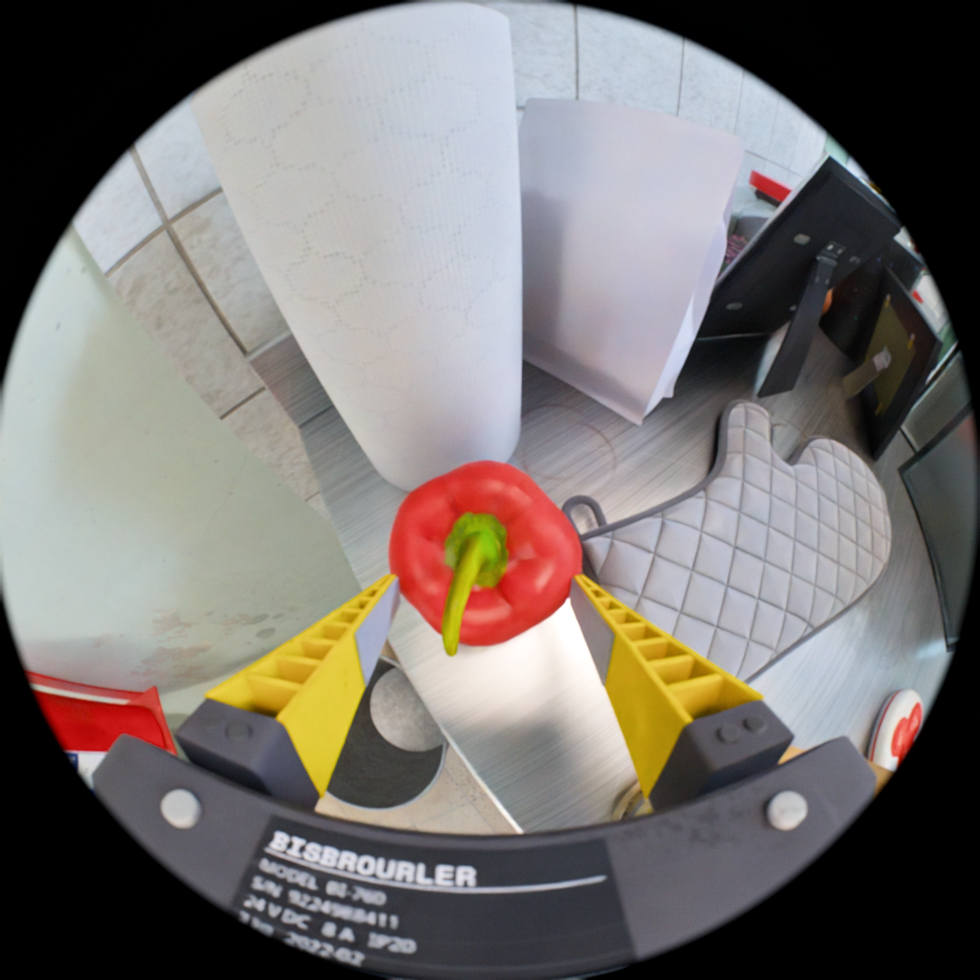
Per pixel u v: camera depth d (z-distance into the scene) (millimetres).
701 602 149
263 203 61
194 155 73
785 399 238
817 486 169
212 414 215
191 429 210
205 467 243
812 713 125
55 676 194
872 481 164
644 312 164
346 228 72
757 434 191
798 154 230
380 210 70
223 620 425
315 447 245
